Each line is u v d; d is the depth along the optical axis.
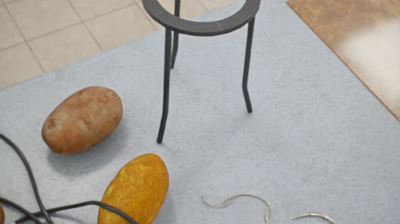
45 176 0.791
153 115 0.857
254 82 0.901
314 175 0.812
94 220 0.758
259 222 0.767
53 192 0.778
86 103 0.789
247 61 0.791
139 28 2.218
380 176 0.816
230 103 0.876
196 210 0.773
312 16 0.986
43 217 0.757
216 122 0.855
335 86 0.904
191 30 0.676
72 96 0.801
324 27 0.972
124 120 0.849
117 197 0.700
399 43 0.960
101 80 0.889
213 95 0.883
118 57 0.917
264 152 0.829
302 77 0.911
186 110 0.865
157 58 0.919
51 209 0.755
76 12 2.250
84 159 0.809
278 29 0.967
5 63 2.091
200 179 0.799
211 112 0.865
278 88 0.896
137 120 0.850
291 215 0.775
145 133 0.838
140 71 0.903
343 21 0.982
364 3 1.010
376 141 0.849
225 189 0.792
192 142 0.833
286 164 0.820
